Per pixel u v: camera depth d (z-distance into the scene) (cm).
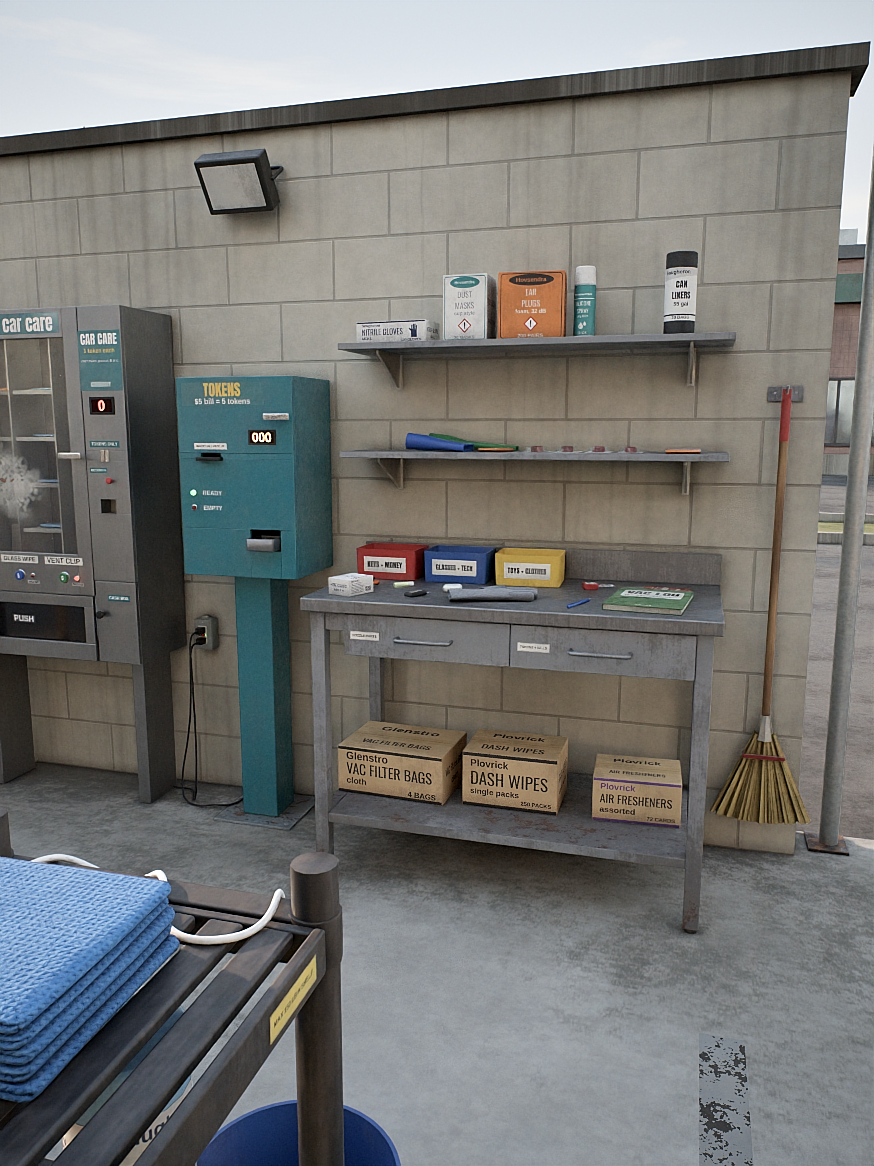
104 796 342.7
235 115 304.6
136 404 308.9
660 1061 199.6
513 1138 178.1
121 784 354.2
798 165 262.0
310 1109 85.1
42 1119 58.9
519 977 230.1
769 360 272.7
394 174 295.7
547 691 309.9
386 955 239.6
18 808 331.9
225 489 297.1
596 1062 199.3
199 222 317.9
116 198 325.5
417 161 292.8
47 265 338.1
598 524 295.5
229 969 75.1
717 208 269.9
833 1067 197.7
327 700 271.6
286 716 325.2
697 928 248.8
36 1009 60.7
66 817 324.3
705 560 283.9
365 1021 213.1
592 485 294.0
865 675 508.7
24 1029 60.3
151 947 74.6
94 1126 58.3
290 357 316.5
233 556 300.4
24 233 338.7
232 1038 66.6
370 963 236.1
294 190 306.2
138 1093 61.2
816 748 393.5
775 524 274.4
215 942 78.5
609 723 305.5
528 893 271.4
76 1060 64.3
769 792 287.4
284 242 310.2
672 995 222.8
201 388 293.5
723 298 273.5
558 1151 174.9
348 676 330.6
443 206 292.9
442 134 289.2
